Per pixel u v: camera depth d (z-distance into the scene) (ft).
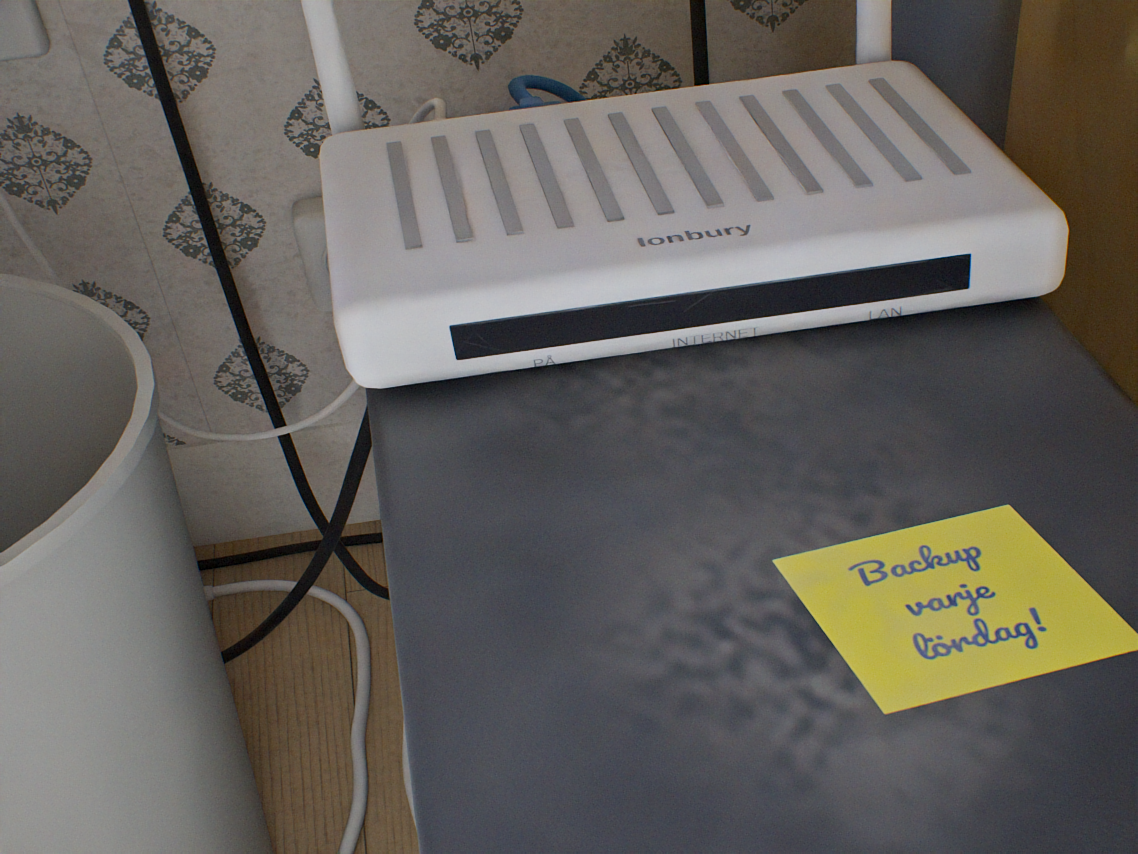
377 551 2.840
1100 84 2.116
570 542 1.108
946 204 1.282
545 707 0.972
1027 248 1.265
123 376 1.840
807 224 1.274
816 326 1.293
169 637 1.732
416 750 0.954
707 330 1.274
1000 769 0.898
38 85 2.319
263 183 2.471
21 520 2.178
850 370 1.263
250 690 2.560
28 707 1.545
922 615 1.011
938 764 0.905
